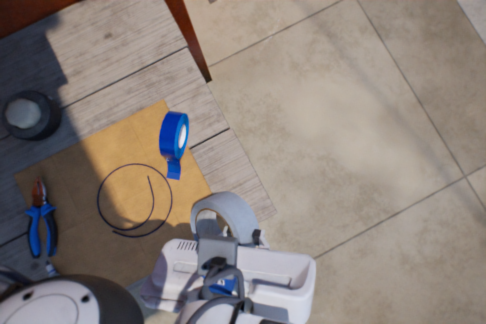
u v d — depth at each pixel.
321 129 1.479
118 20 0.648
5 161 0.616
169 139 0.518
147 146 0.614
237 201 0.410
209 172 0.611
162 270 0.323
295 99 1.497
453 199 1.438
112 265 0.588
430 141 1.470
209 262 0.253
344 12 1.546
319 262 1.410
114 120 0.624
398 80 1.505
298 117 1.487
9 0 0.578
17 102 0.555
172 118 0.527
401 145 1.468
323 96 1.498
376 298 1.391
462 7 1.541
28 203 0.602
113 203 0.601
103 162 0.610
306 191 1.447
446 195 1.441
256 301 0.289
